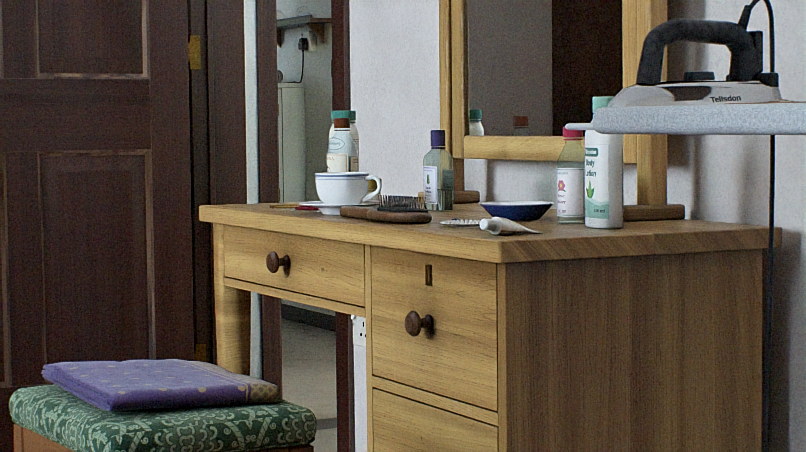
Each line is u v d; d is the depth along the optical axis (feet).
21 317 13.463
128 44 13.766
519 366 6.751
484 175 9.785
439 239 7.045
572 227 7.365
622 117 5.859
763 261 7.543
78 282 13.678
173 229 14.012
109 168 13.753
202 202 14.315
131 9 13.771
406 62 10.623
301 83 23.043
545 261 6.782
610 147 7.204
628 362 6.996
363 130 11.228
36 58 13.413
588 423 6.920
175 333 14.069
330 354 20.288
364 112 11.203
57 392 8.629
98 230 13.732
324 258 8.276
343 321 11.526
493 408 6.822
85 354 13.738
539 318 6.783
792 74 7.317
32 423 8.511
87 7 13.591
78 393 8.282
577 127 6.373
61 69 13.546
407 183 10.676
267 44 14.854
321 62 22.545
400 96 10.717
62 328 13.637
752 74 6.626
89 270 13.715
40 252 13.509
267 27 14.845
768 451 7.564
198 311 14.351
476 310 6.918
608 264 6.924
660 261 7.044
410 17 10.549
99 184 13.716
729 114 5.324
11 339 13.435
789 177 7.362
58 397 8.480
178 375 8.447
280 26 23.031
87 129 13.630
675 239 6.993
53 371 8.701
